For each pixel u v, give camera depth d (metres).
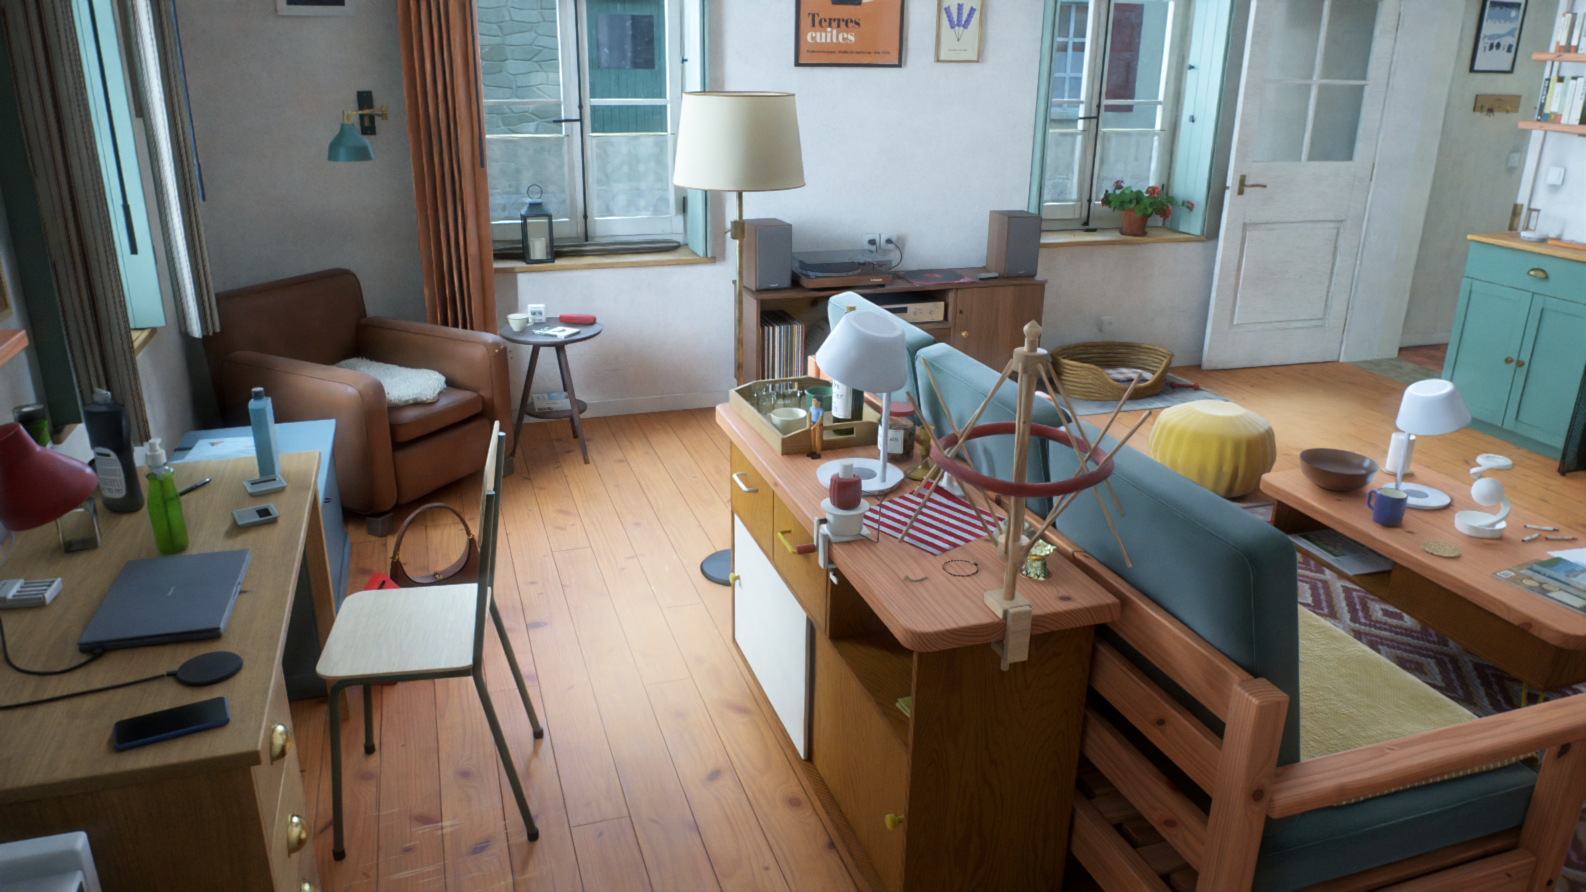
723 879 2.362
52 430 2.633
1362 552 3.374
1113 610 1.889
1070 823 2.156
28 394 2.498
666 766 2.734
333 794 2.348
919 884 2.047
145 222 3.476
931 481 2.326
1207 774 1.747
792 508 2.318
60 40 2.308
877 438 2.613
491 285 4.826
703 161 3.155
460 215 4.602
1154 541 1.848
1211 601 1.719
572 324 4.715
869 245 5.435
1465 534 3.082
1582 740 1.899
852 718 2.296
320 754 2.754
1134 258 5.991
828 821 2.546
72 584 2.015
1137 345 5.958
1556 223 5.124
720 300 5.325
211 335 4.073
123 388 2.603
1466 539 3.049
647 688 3.067
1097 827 2.076
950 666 1.899
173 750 1.546
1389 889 1.921
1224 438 4.262
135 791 1.536
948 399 2.535
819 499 2.297
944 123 5.390
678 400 5.409
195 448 3.369
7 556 2.121
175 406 3.909
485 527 2.218
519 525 4.097
